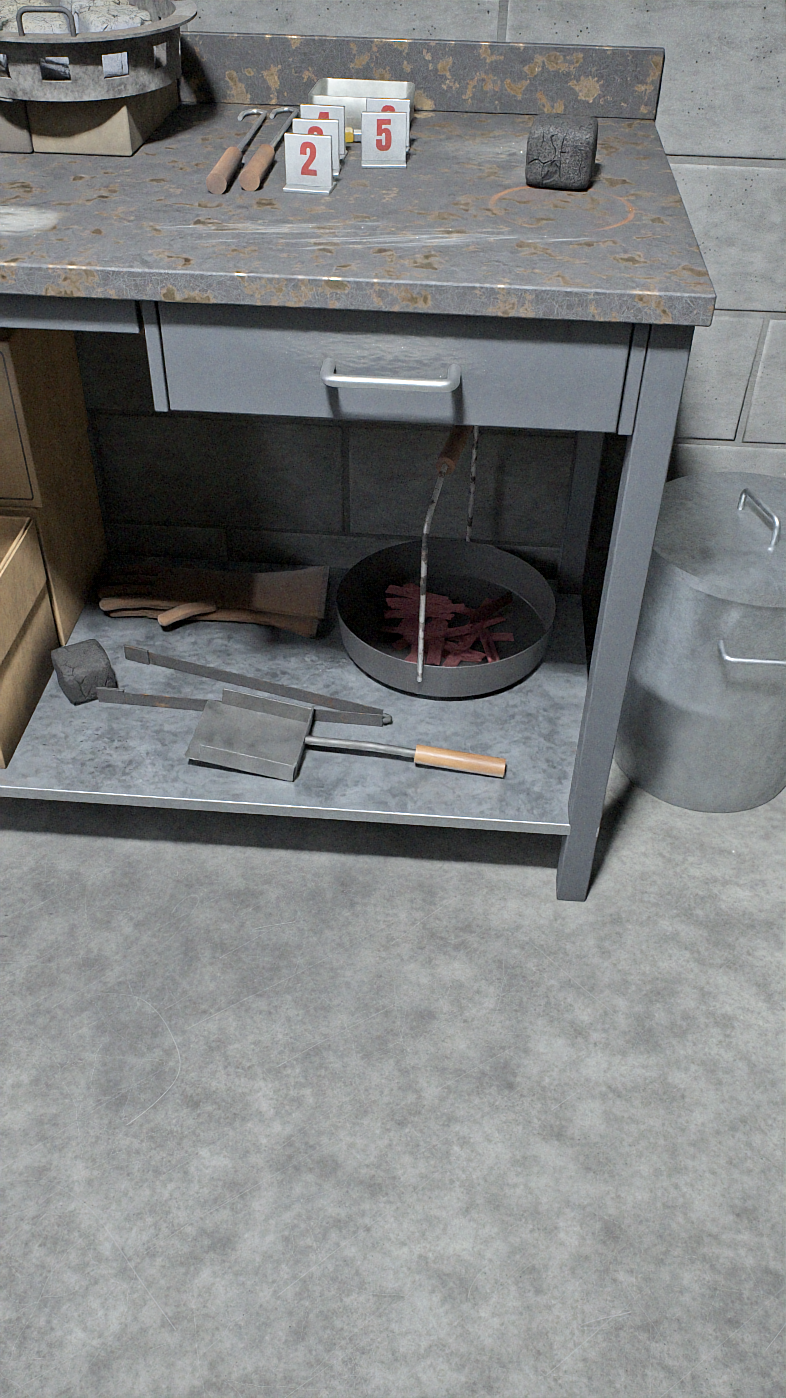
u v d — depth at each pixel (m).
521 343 1.076
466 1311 1.174
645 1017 1.444
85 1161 1.289
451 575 1.889
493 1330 1.160
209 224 1.133
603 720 1.368
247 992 1.463
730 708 1.577
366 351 1.093
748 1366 1.138
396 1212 1.250
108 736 1.601
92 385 1.772
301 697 1.660
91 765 1.557
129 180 1.236
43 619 1.652
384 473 1.832
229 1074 1.374
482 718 1.643
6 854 1.632
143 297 1.056
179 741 1.596
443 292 1.032
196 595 1.797
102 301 1.082
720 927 1.554
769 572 1.476
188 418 1.798
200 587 1.812
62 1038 1.408
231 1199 1.258
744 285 1.598
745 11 1.388
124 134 1.283
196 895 1.582
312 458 1.826
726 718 1.588
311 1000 1.455
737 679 1.543
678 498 1.614
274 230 1.123
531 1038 1.419
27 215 1.145
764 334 1.644
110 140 1.289
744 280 1.594
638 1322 1.168
